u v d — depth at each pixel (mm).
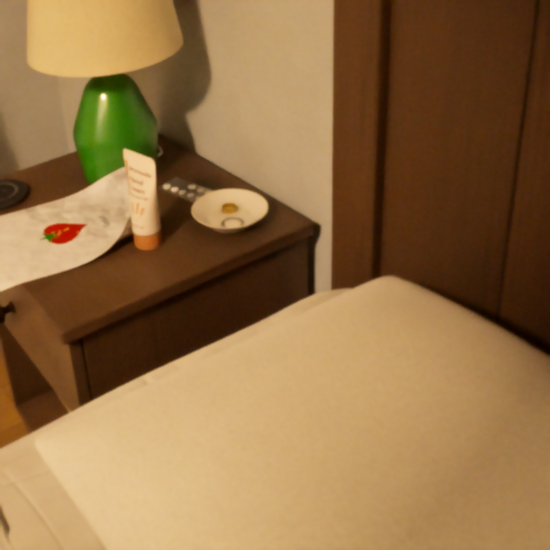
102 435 670
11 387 1520
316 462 565
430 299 749
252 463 577
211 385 675
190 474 590
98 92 1227
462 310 728
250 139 1241
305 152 1129
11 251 1153
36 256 1133
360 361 659
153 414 666
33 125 1879
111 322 1011
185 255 1093
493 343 664
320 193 1129
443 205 862
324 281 1189
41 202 1276
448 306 734
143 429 654
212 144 1346
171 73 1390
